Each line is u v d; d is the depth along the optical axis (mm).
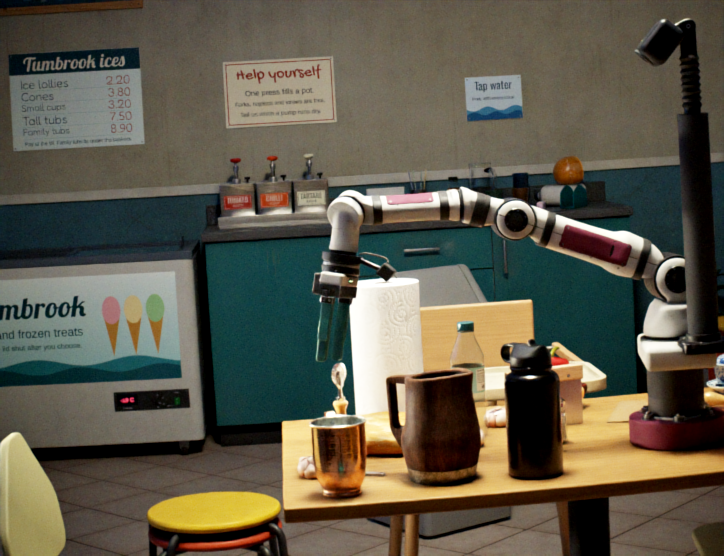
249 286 6088
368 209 2474
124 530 4840
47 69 6552
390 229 6114
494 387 3011
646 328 2525
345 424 2358
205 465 5793
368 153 6663
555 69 6733
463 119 6697
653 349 2426
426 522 4555
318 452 2287
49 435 5886
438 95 6690
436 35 6694
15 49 6549
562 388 2731
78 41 6571
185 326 5935
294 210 6395
